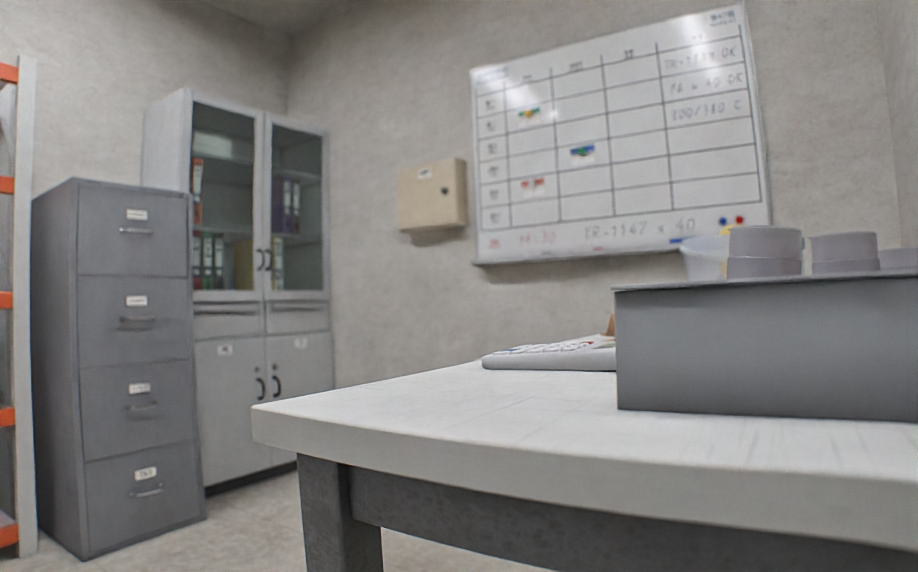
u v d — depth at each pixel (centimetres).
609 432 23.9
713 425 23.6
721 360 25.4
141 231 173.4
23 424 158.2
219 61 271.6
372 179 271.9
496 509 26.5
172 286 187.5
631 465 19.8
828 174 160.9
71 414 154.8
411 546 172.3
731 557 20.2
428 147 252.4
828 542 18.3
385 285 265.8
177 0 248.8
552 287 216.9
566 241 211.7
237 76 281.9
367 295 272.5
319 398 35.9
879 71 151.7
